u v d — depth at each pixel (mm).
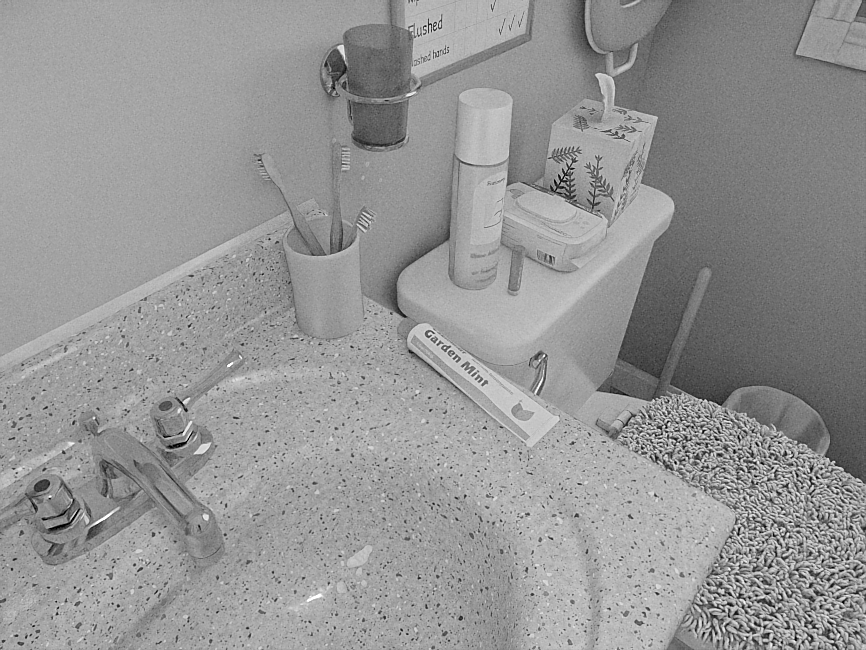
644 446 1020
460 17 750
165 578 525
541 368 802
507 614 507
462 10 747
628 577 484
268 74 588
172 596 535
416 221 877
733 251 1325
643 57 1221
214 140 575
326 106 659
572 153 890
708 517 524
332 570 619
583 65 1049
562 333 868
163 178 552
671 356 1394
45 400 533
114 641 498
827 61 1044
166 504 423
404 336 654
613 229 921
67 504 478
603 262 863
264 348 662
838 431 1377
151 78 505
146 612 519
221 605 572
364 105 701
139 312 569
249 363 645
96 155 499
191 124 550
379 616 601
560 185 929
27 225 482
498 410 597
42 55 440
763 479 974
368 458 593
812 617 822
